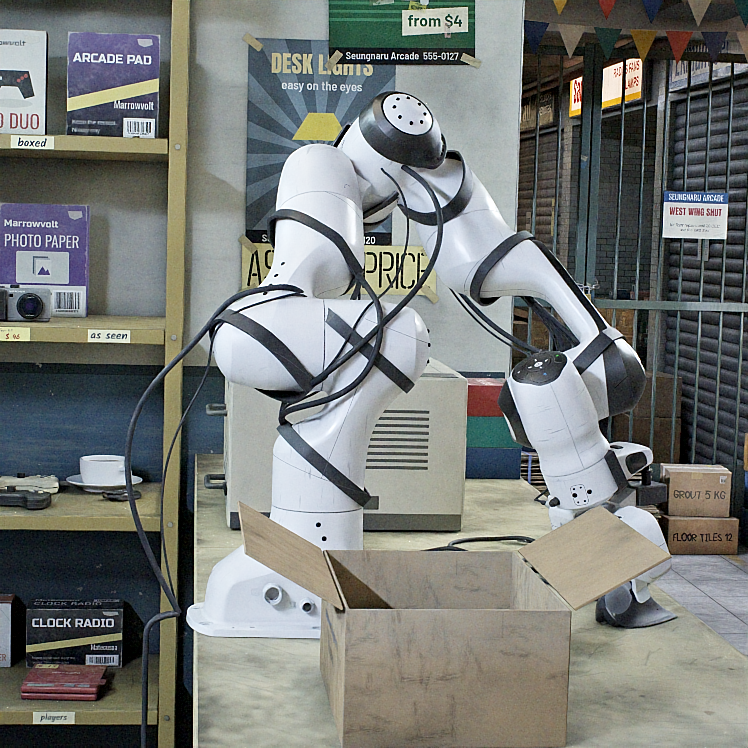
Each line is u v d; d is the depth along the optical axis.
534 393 1.969
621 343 2.073
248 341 1.947
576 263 7.602
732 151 9.146
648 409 9.751
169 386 3.026
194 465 3.458
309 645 1.912
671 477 7.381
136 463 3.445
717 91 9.400
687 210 7.637
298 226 2.046
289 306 1.966
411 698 1.542
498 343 3.501
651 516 1.983
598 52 7.521
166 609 3.063
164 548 1.999
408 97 2.144
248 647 1.894
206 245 3.419
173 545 3.054
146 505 3.161
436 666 1.541
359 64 3.416
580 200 7.575
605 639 1.980
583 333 2.103
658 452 9.748
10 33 3.106
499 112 3.457
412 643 1.537
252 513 1.757
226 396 2.846
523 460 7.154
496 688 1.549
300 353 1.949
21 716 3.053
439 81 3.438
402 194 2.112
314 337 1.950
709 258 9.544
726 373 9.181
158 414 3.440
